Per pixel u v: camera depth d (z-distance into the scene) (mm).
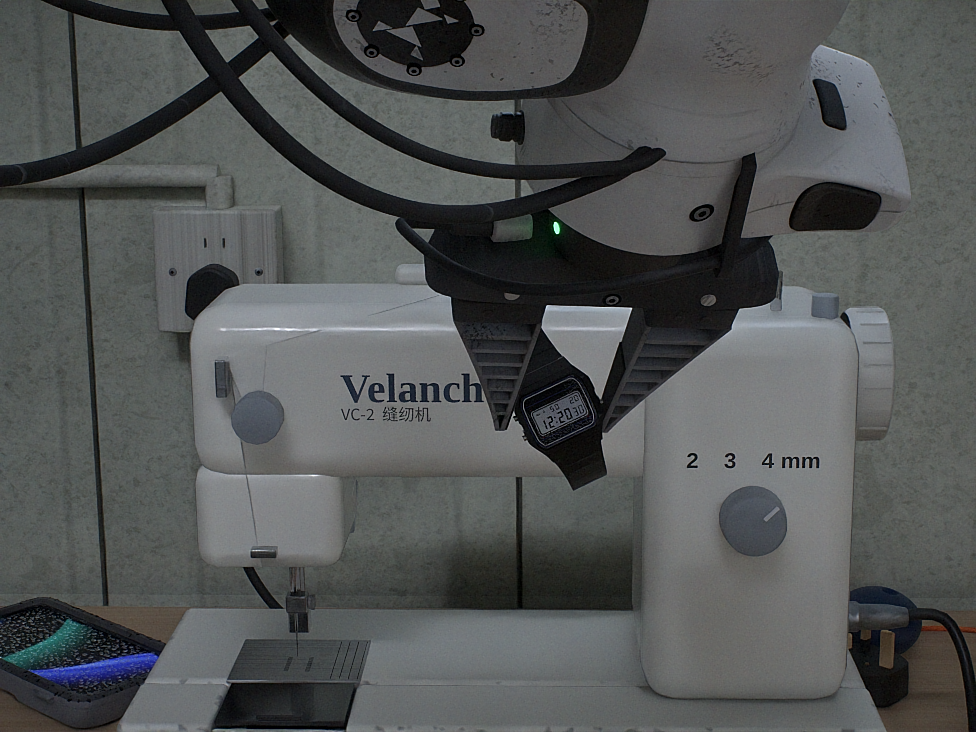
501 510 1249
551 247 607
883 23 1165
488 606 1266
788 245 1200
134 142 450
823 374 860
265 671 952
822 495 874
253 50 495
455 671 953
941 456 1229
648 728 879
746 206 536
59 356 1236
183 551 1264
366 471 902
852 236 1197
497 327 651
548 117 541
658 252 558
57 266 1221
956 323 1208
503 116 564
